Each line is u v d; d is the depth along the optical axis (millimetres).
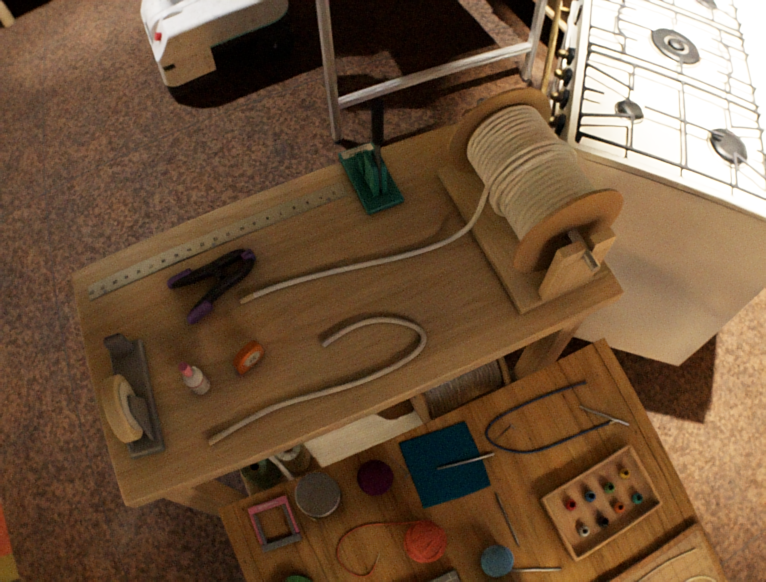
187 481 847
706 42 1253
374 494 924
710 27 1285
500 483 961
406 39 2475
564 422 1005
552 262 867
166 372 923
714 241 1147
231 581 1538
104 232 2054
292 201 1061
